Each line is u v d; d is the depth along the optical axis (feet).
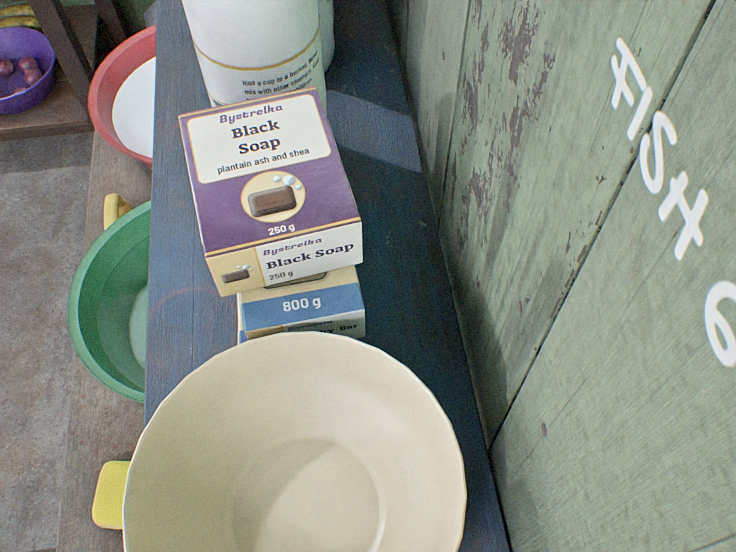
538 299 0.996
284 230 1.116
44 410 5.831
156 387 1.489
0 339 6.178
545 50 0.845
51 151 7.297
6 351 6.117
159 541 1.051
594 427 0.808
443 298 1.590
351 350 1.152
